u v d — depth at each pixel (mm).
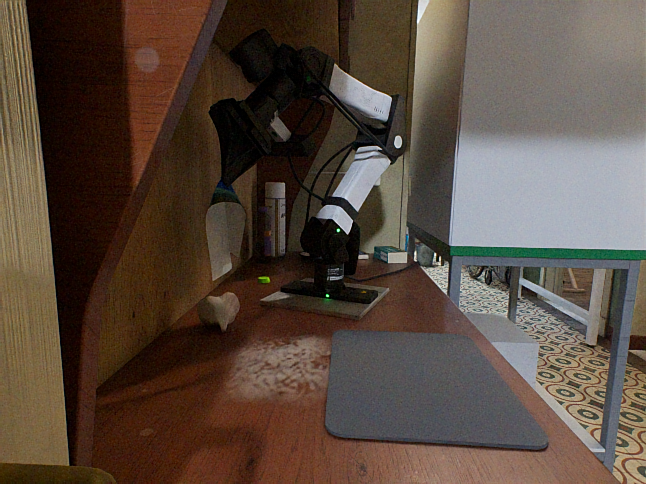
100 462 356
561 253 1287
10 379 153
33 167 161
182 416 423
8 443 154
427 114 1663
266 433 397
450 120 1316
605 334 3013
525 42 1189
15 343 155
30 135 159
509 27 1184
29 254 160
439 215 1424
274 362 547
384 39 1307
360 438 390
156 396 461
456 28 1280
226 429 402
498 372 533
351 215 824
